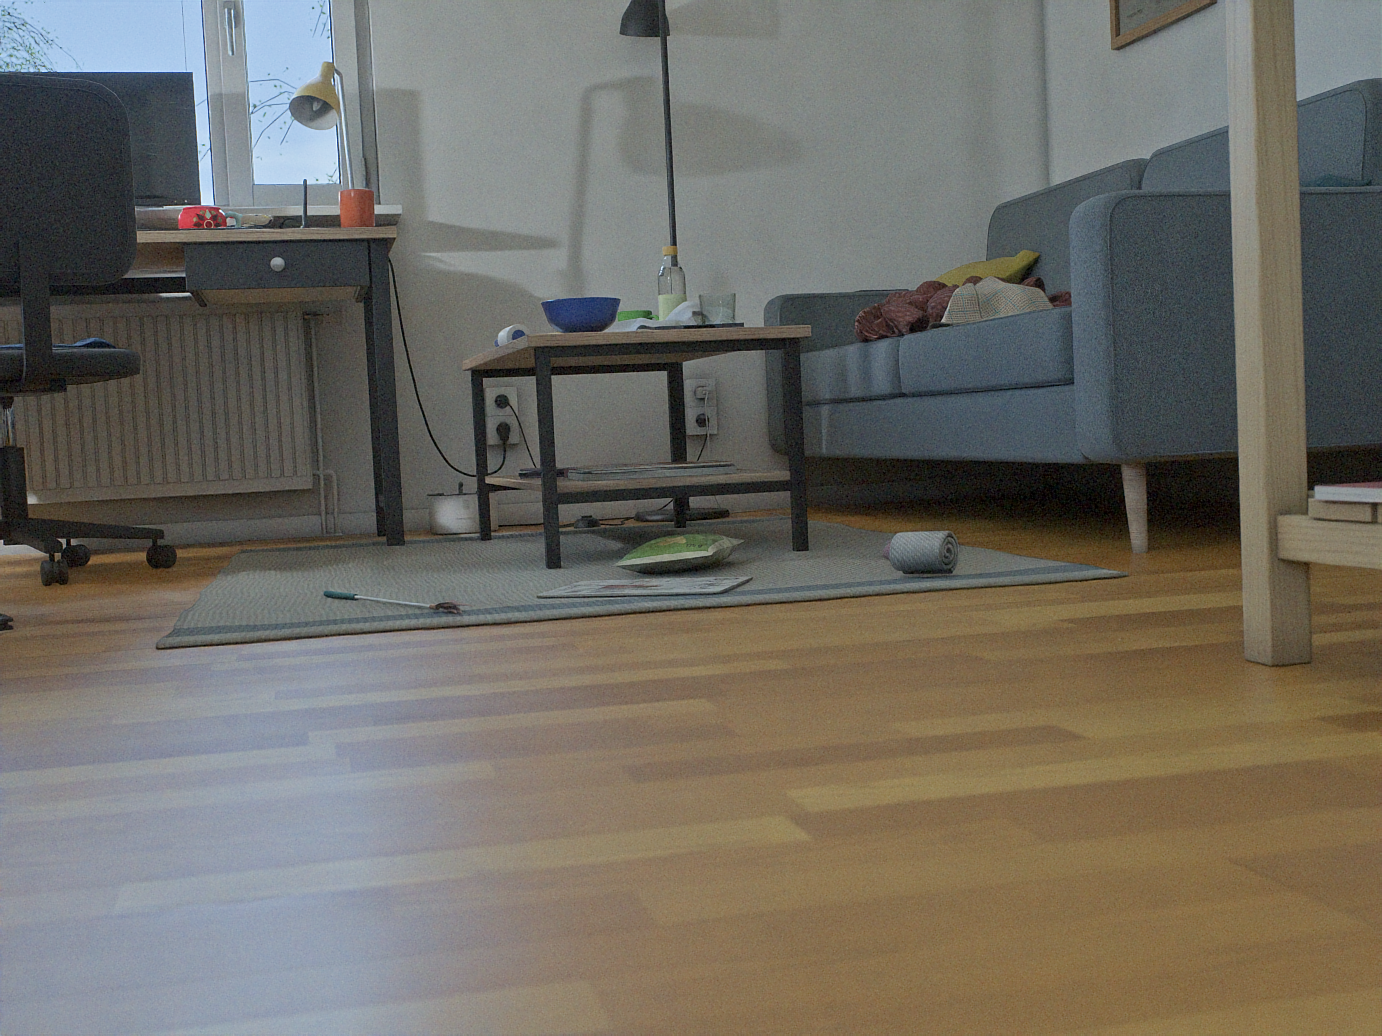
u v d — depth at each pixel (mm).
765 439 4761
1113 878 876
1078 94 4715
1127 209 2700
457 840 1026
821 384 4216
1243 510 1566
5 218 3151
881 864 925
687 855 964
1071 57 4744
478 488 3871
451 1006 727
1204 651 1655
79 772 1305
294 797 1174
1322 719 1278
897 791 1103
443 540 3937
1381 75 3413
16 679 1871
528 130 4567
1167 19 4177
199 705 1616
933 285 3899
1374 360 2806
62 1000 760
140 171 4012
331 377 4473
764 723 1375
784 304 4563
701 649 1847
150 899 925
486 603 2423
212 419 4315
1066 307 2895
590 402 4639
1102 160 4600
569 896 891
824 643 1848
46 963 817
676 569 2742
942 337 3410
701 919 838
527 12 4553
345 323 4476
